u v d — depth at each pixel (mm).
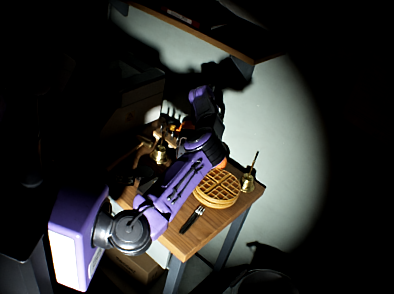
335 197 1255
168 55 1537
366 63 1006
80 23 1717
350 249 1285
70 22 1666
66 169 1470
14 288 691
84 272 801
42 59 632
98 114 1402
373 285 1265
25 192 757
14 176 787
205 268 1836
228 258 1782
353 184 1188
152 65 1625
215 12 1250
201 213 1255
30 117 661
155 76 1472
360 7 954
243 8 1216
